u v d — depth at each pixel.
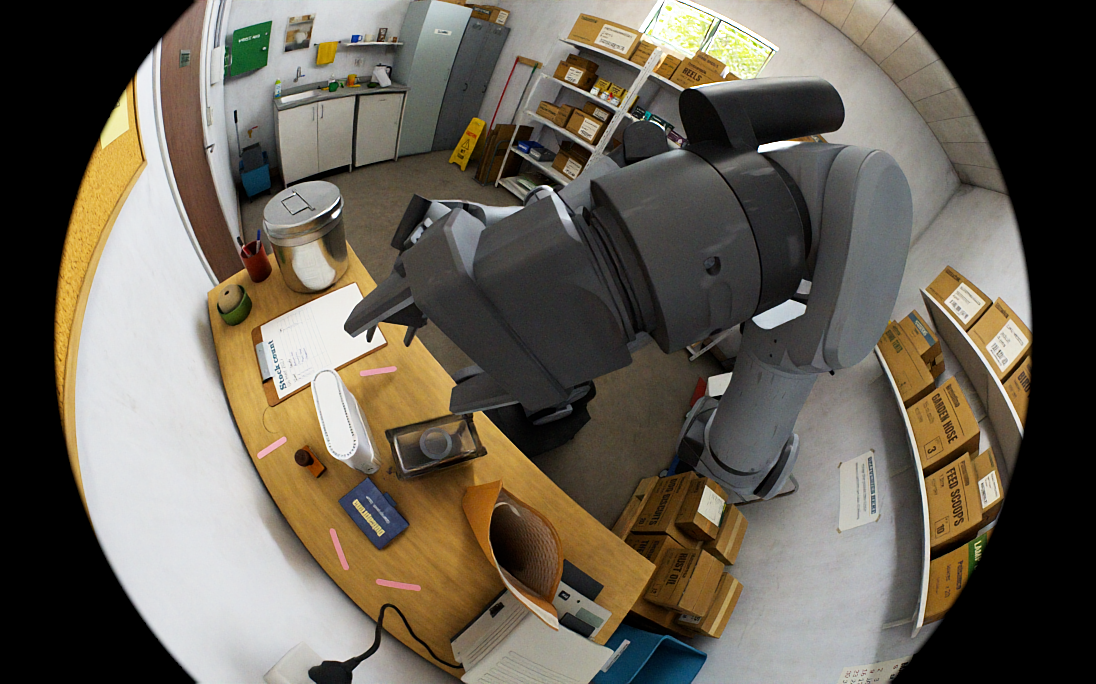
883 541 0.290
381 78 1.524
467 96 2.411
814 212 0.070
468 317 0.102
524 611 0.284
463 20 1.406
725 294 0.081
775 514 1.002
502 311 0.105
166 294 0.178
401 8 1.095
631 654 0.571
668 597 0.683
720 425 0.188
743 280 0.079
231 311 0.380
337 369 0.493
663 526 1.047
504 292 0.099
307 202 0.411
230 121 0.791
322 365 0.479
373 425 0.474
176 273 0.225
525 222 0.101
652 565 0.506
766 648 0.365
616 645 0.664
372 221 1.853
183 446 0.133
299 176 1.625
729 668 0.392
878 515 0.399
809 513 0.795
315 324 0.513
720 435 0.188
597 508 1.374
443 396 0.568
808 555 0.612
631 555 0.509
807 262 0.088
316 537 0.308
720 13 0.795
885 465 0.516
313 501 0.342
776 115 0.062
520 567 0.329
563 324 0.112
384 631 0.264
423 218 0.399
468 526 0.443
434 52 1.602
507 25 1.790
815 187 0.064
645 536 1.083
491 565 0.413
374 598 0.290
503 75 2.279
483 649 0.228
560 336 0.117
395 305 0.109
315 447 0.397
